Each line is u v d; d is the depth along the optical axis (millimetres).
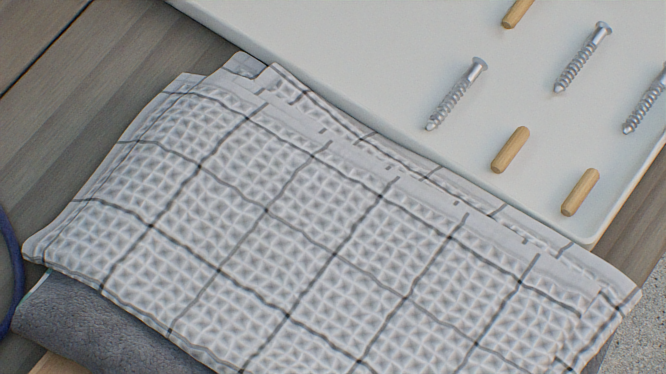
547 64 916
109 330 784
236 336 788
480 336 801
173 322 788
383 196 834
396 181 843
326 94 890
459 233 826
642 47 926
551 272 819
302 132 857
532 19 930
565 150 891
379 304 805
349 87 899
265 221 821
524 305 810
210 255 810
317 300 803
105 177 843
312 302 803
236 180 830
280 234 818
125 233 812
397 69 907
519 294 813
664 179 892
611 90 911
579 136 896
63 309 787
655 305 1752
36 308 786
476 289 812
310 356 789
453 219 831
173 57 905
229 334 788
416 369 790
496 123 896
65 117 882
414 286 811
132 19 914
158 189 825
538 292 814
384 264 815
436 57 913
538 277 818
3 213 848
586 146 893
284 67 895
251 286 804
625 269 865
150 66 901
